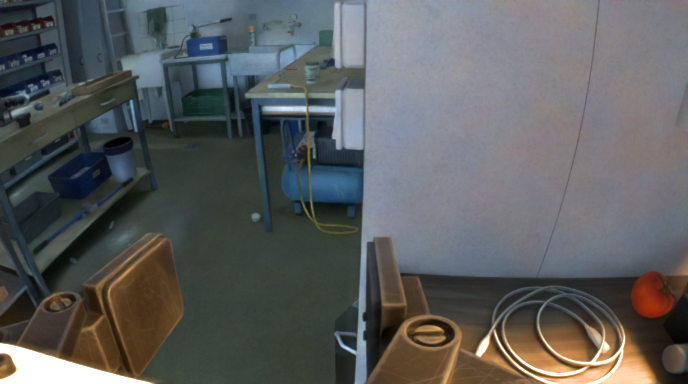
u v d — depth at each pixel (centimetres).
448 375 5.4
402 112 36.1
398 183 39.8
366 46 33.5
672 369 25.8
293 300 163.9
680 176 32.8
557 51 30.3
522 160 36.2
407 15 31.5
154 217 226.8
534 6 28.7
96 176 225.9
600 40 28.6
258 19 350.5
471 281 42.9
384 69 34.3
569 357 31.0
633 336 31.4
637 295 33.1
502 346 33.8
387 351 6.2
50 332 6.0
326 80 192.4
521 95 33.1
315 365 132.6
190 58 314.4
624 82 29.9
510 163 36.6
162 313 10.6
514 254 41.8
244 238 206.7
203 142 344.3
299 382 125.7
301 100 172.7
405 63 33.7
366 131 37.6
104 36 338.7
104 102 194.9
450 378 5.9
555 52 30.4
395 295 7.5
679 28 25.8
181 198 248.5
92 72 354.6
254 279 176.5
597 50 29.2
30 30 255.0
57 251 164.0
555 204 37.8
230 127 344.2
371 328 7.5
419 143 37.3
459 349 6.8
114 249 195.7
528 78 32.2
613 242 38.7
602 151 33.9
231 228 215.6
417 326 7.1
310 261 188.4
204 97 342.8
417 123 36.4
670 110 29.8
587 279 40.9
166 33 368.6
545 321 35.9
